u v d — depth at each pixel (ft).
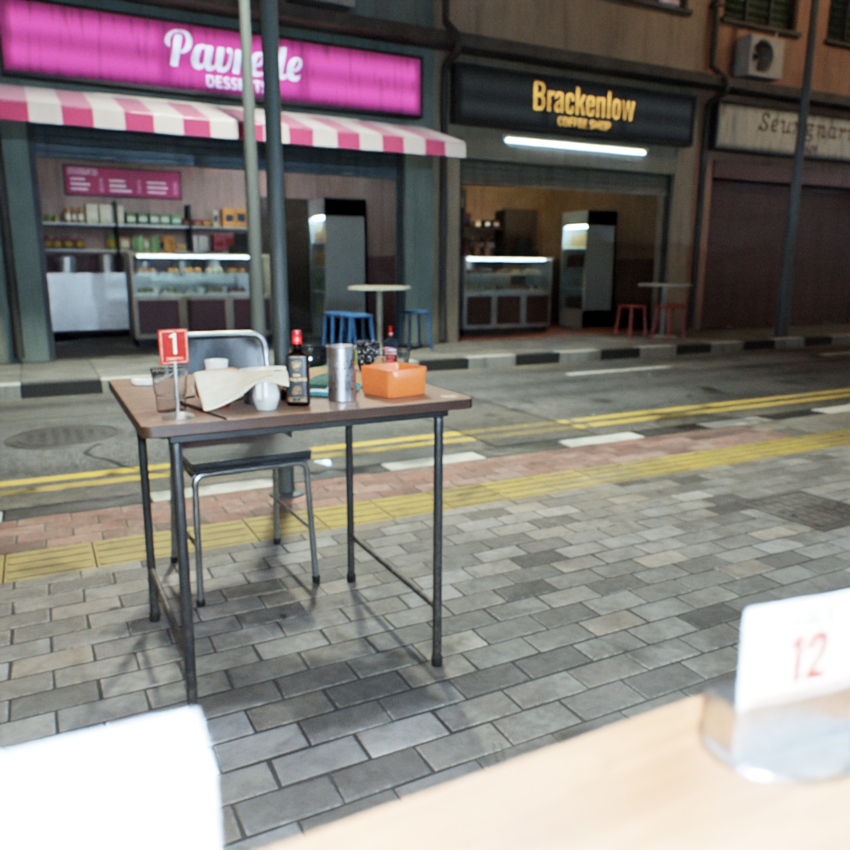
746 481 12.688
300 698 6.239
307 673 6.619
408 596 8.180
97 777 0.903
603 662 6.830
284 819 4.881
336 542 9.777
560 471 13.260
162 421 5.220
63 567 8.930
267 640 7.224
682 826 1.363
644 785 1.470
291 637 7.273
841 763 1.509
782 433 16.396
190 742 0.969
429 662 6.817
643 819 1.379
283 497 11.578
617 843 1.322
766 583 8.570
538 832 1.346
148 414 5.465
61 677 6.556
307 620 7.609
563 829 1.354
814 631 1.535
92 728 5.830
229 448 8.299
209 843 0.942
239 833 4.769
